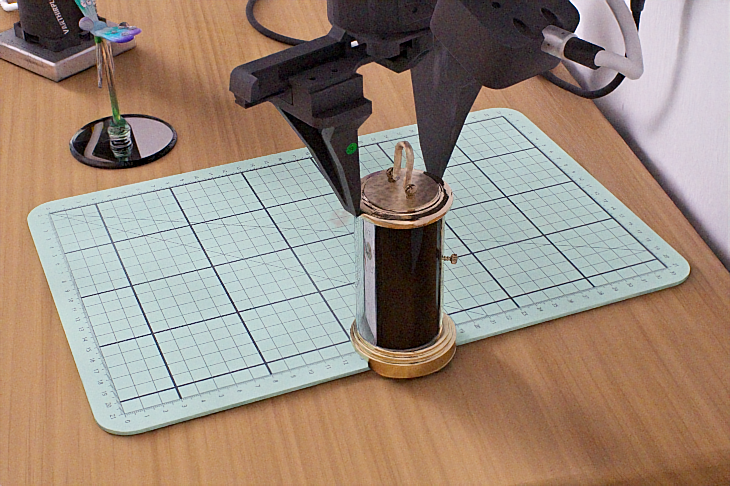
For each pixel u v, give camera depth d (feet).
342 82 1.785
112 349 2.229
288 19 3.469
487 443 2.026
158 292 2.373
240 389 2.132
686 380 2.151
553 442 2.026
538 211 2.595
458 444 2.025
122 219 2.592
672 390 2.129
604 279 2.388
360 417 2.083
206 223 2.575
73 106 3.046
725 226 2.537
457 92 2.001
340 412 2.094
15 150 2.865
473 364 2.195
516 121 2.928
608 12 3.007
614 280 2.385
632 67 1.530
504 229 2.540
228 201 2.646
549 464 1.984
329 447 2.023
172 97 3.079
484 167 2.751
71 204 2.645
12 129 2.951
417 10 1.796
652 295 2.360
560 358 2.206
